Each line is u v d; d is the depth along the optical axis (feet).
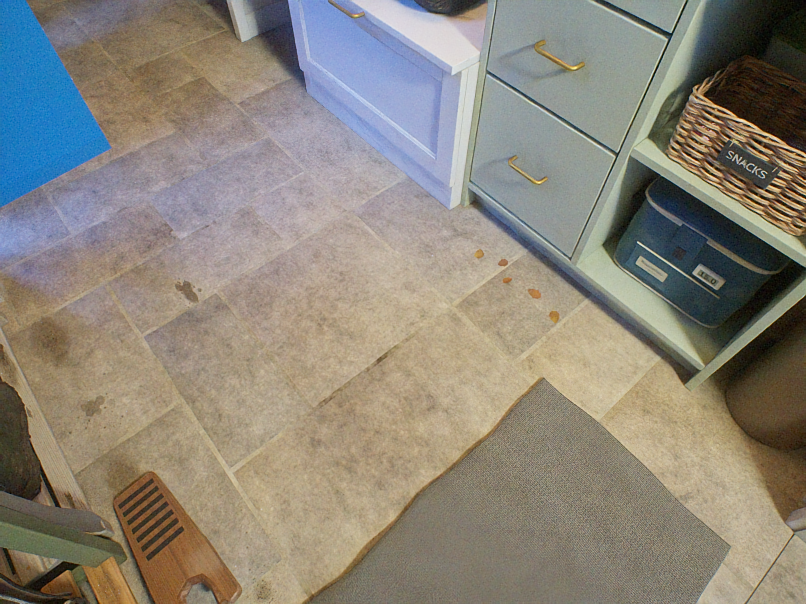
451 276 4.648
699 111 2.877
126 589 3.104
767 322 3.178
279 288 4.569
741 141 2.781
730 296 3.622
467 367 4.158
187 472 3.694
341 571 3.355
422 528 3.463
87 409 3.946
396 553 3.362
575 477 3.664
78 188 5.229
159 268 4.682
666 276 3.905
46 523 2.673
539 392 4.001
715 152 2.926
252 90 6.117
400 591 3.264
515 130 3.964
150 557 3.213
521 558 3.376
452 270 4.685
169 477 3.674
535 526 3.483
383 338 4.299
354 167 5.408
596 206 3.750
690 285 3.789
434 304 4.485
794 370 3.300
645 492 3.594
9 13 4.222
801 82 2.910
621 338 4.309
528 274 4.665
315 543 3.445
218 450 3.782
